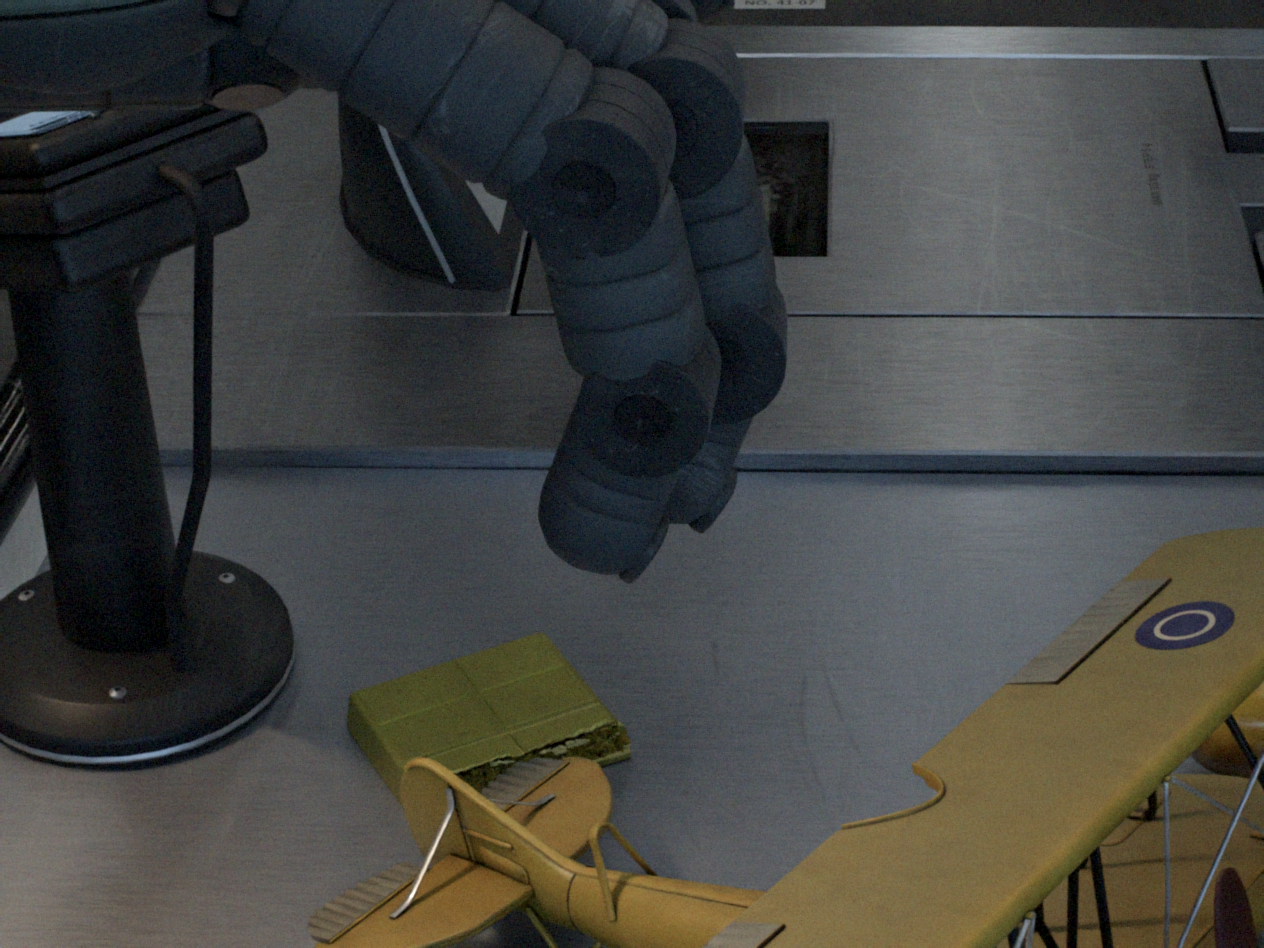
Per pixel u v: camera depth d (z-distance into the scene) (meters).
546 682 0.976
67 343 0.920
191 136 0.851
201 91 0.410
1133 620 0.781
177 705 0.969
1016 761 0.722
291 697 1.000
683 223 0.358
